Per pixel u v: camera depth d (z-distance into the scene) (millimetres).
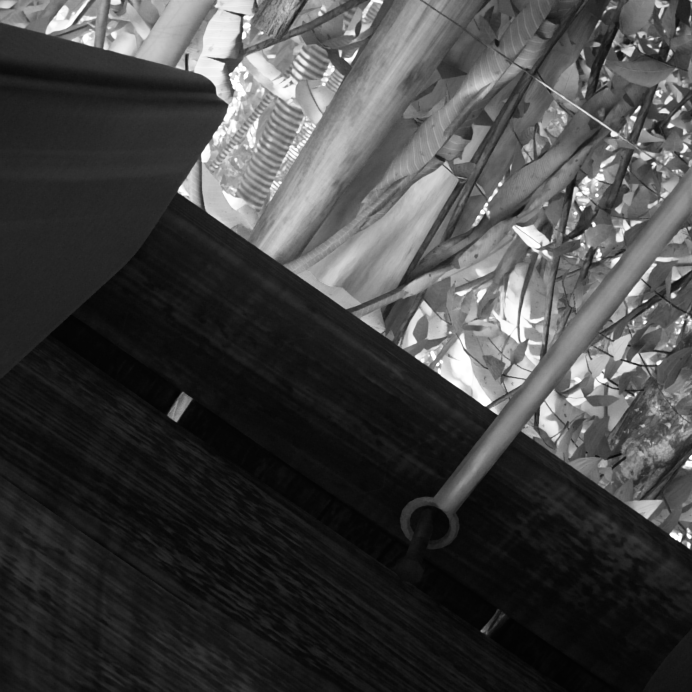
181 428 523
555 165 3480
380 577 517
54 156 65
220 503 491
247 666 412
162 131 74
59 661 360
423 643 493
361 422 491
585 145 3455
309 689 422
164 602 414
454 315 3555
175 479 485
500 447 448
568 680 535
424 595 527
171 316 490
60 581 391
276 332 486
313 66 13762
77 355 522
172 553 442
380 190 2988
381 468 494
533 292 8088
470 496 492
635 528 491
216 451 525
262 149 14091
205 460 512
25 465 433
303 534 509
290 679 420
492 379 4333
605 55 3748
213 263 483
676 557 491
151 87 71
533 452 494
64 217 70
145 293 490
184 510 470
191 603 427
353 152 3290
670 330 15465
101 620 387
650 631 496
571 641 501
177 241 483
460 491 453
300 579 478
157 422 515
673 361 3334
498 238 3476
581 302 3425
